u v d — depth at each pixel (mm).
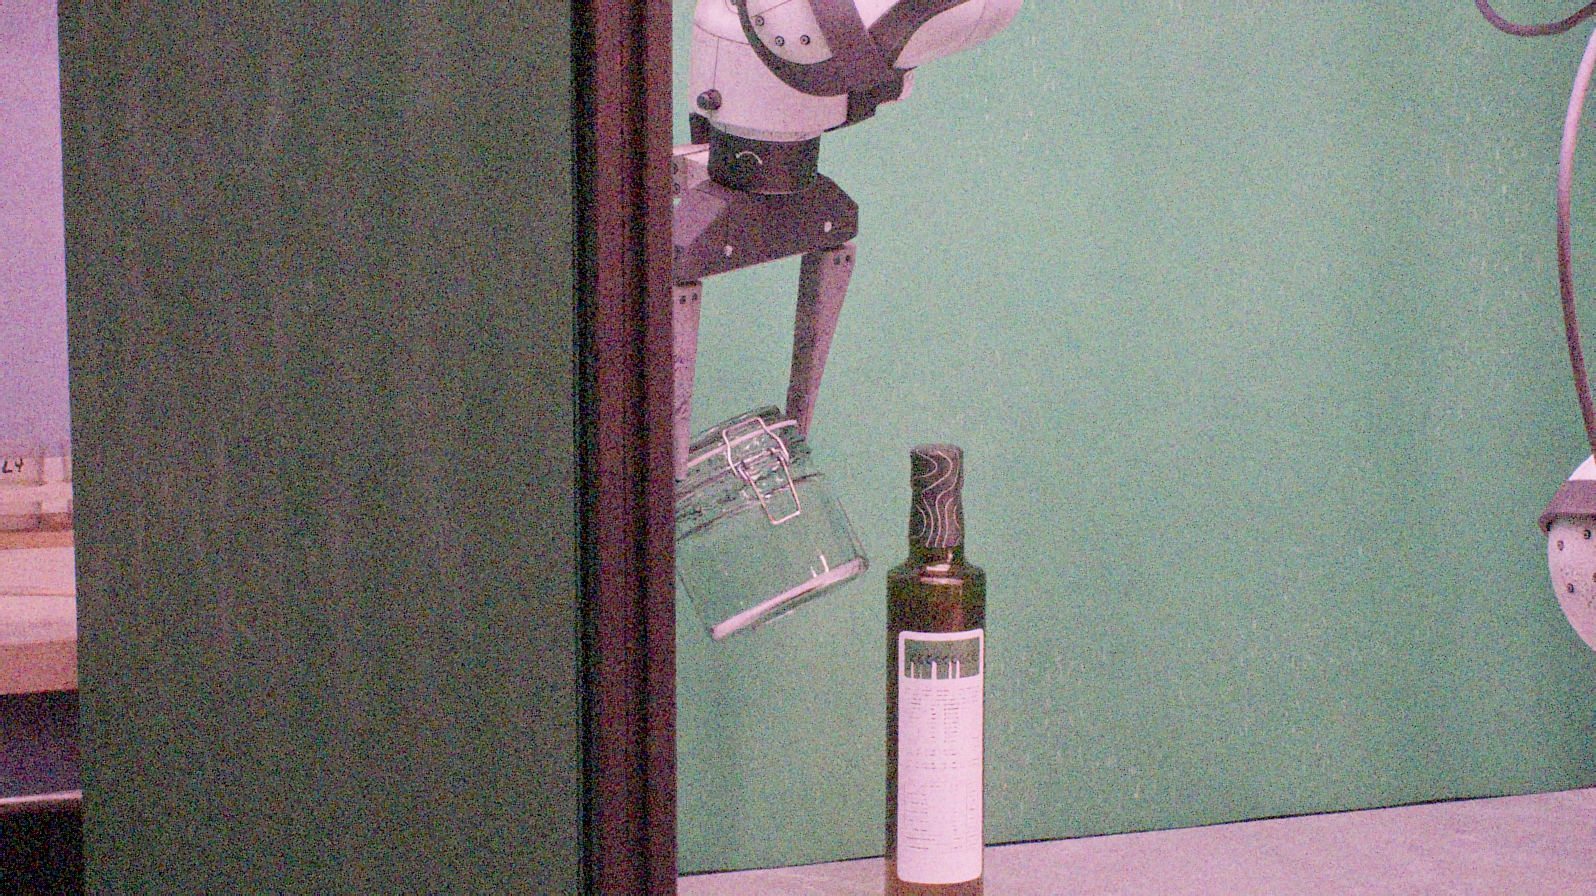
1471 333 2662
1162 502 2594
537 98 1400
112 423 2198
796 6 1916
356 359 1657
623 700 1394
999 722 2576
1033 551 2564
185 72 1966
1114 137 2542
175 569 2047
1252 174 2586
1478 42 2630
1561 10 2651
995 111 2508
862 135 2481
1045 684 2583
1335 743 2666
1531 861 2538
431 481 1560
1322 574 2642
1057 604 2576
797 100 2055
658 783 1403
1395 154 2619
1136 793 2615
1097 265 2549
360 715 1687
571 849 1403
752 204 2090
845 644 2526
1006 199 2519
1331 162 2598
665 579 1393
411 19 1555
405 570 1621
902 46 1928
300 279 1745
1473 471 2678
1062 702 2588
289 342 1764
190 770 2047
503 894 1496
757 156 2078
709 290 2457
